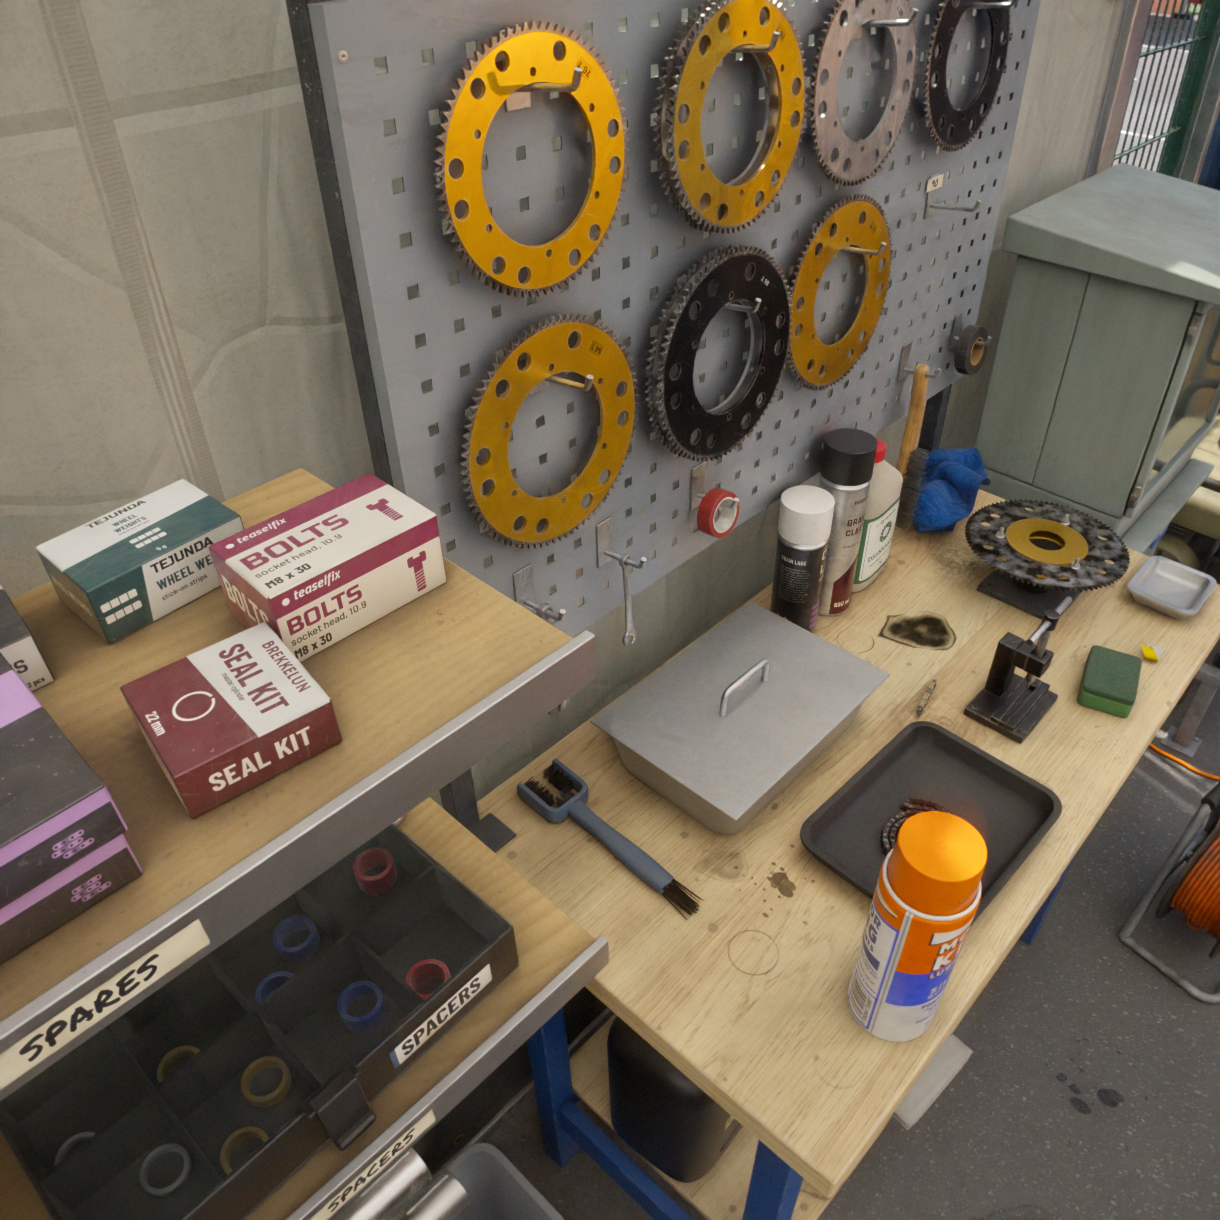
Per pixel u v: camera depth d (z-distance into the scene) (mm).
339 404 822
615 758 1164
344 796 437
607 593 1049
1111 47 1634
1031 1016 1812
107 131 596
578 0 688
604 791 1124
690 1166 1326
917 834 762
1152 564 1410
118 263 636
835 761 1152
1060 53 1550
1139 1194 1550
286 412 790
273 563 517
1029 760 1144
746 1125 848
